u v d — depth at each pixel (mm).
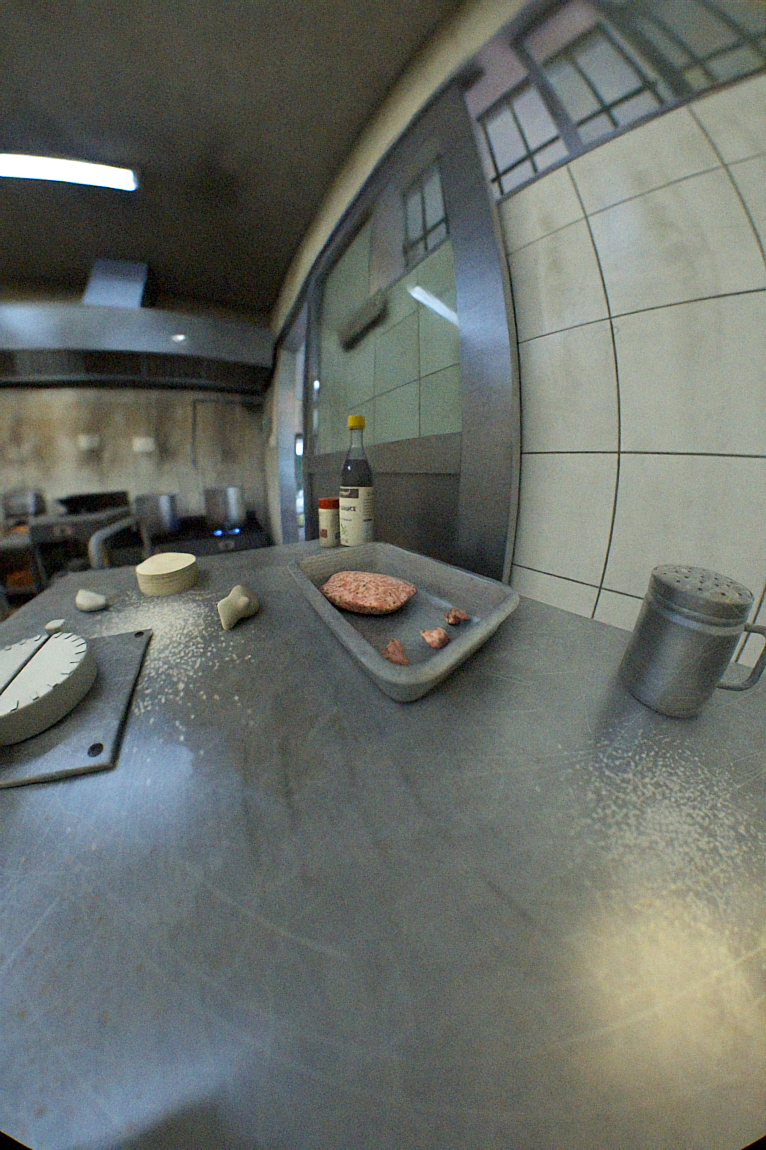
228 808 61
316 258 913
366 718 125
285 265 1638
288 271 1661
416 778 86
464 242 325
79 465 1374
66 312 727
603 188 156
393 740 110
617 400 236
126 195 591
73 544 1329
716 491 154
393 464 562
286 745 101
